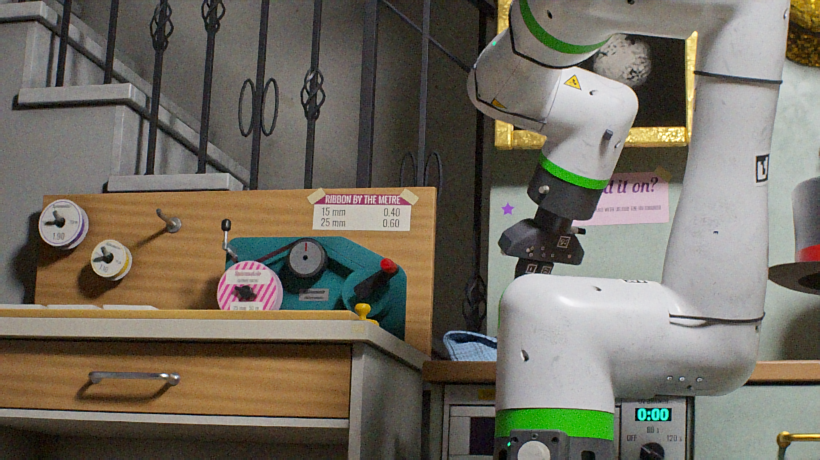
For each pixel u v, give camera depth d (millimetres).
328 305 2564
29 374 2365
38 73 2977
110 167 2861
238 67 3882
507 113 2108
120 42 3977
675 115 2470
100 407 2326
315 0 2861
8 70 2958
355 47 3820
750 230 1753
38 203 2881
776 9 1725
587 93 2114
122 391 2323
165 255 2741
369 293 2487
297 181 3781
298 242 2560
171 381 2305
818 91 2513
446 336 2290
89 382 2338
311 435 2411
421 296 2617
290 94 3834
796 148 2502
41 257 2798
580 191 2155
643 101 2487
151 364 2321
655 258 2520
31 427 2568
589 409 1719
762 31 1722
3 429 2594
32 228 2873
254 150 2826
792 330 2443
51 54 3032
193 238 2735
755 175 1753
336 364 2254
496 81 2041
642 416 2101
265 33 2871
